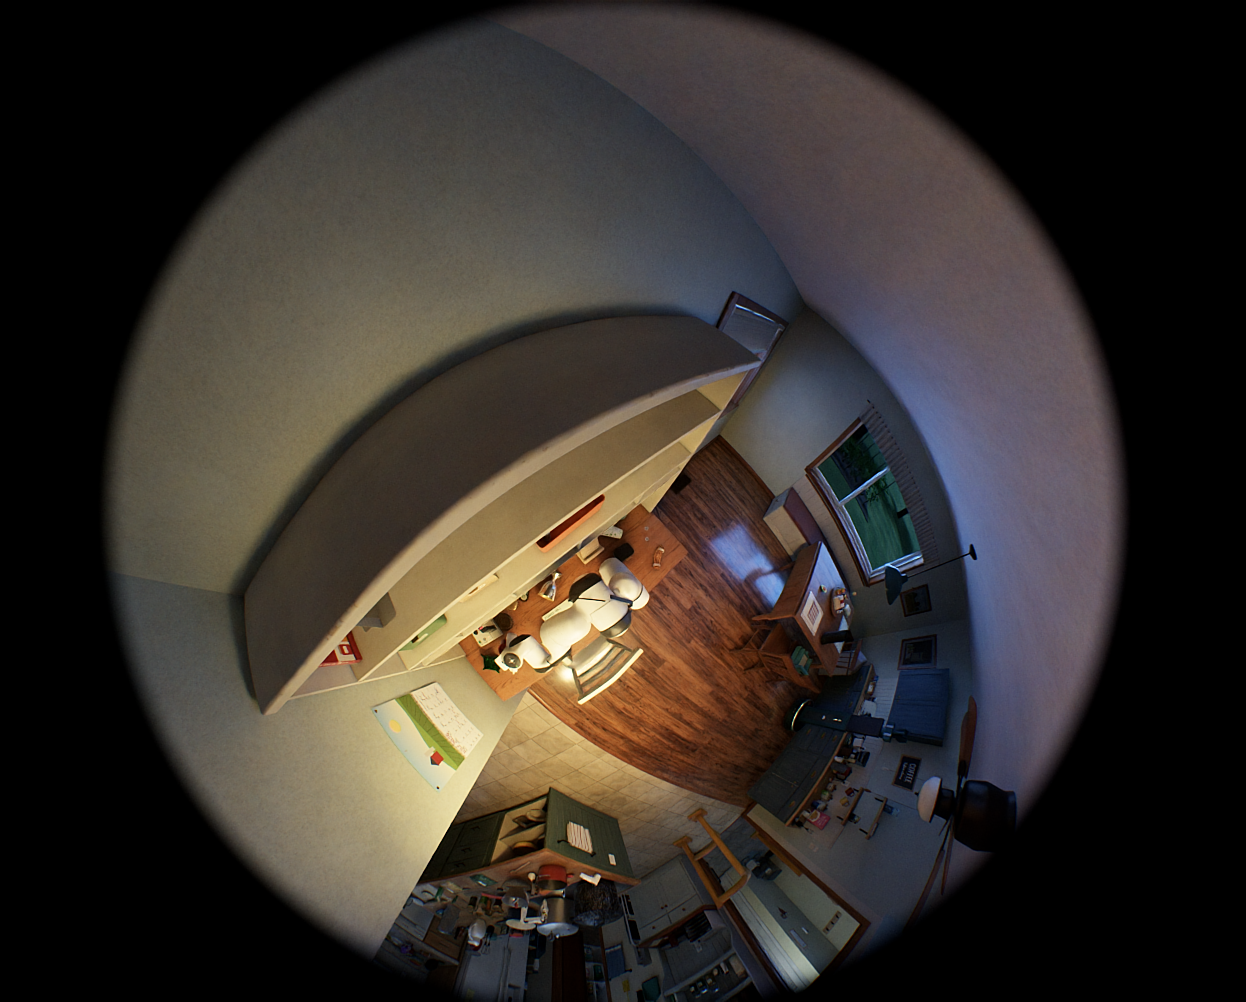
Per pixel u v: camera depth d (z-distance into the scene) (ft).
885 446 3.265
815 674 5.929
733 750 4.265
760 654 5.005
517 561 2.280
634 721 4.935
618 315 1.376
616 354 1.060
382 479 0.565
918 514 2.510
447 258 0.313
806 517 7.561
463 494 0.624
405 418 0.694
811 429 6.060
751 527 8.538
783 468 8.134
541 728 4.342
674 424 2.182
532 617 3.834
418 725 0.848
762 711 5.167
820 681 5.721
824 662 4.002
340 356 0.251
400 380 0.652
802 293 2.181
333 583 0.331
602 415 0.846
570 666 4.359
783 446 7.597
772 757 3.767
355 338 0.266
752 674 5.975
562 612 2.136
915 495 2.525
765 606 7.228
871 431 3.588
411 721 0.813
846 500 6.062
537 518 1.575
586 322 1.229
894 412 2.497
